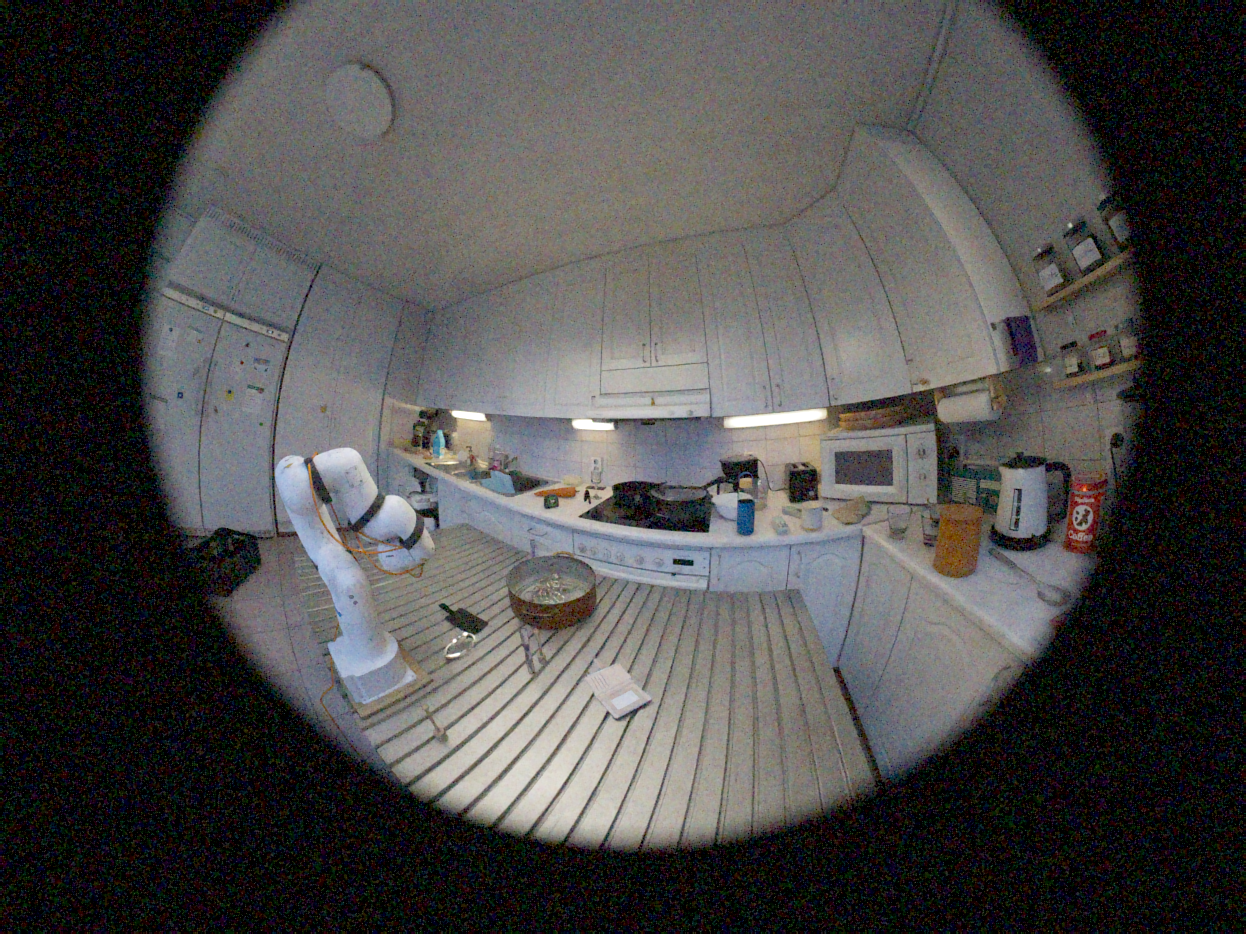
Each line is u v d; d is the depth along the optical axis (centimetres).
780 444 123.8
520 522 96.7
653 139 82.7
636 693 20.4
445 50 31.4
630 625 42.4
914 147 45.5
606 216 128.2
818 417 115.7
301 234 71.3
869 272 80.7
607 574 73.7
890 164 49.1
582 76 54.5
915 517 43.8
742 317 119.3
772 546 64.7
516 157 84.7
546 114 67.5
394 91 36.2
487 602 42.4
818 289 105.2
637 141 83.7
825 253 101.2
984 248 30.6
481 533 84.9
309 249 86.9
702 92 61.0
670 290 136.7
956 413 40.9
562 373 143.8
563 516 91.8
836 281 96.1
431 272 159.1
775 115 65.1
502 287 191.8
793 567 59.3
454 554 62.2
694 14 33.1
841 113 55.2
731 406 109.3
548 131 75.2
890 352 71.6
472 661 21.0
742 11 29.6
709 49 44.5
